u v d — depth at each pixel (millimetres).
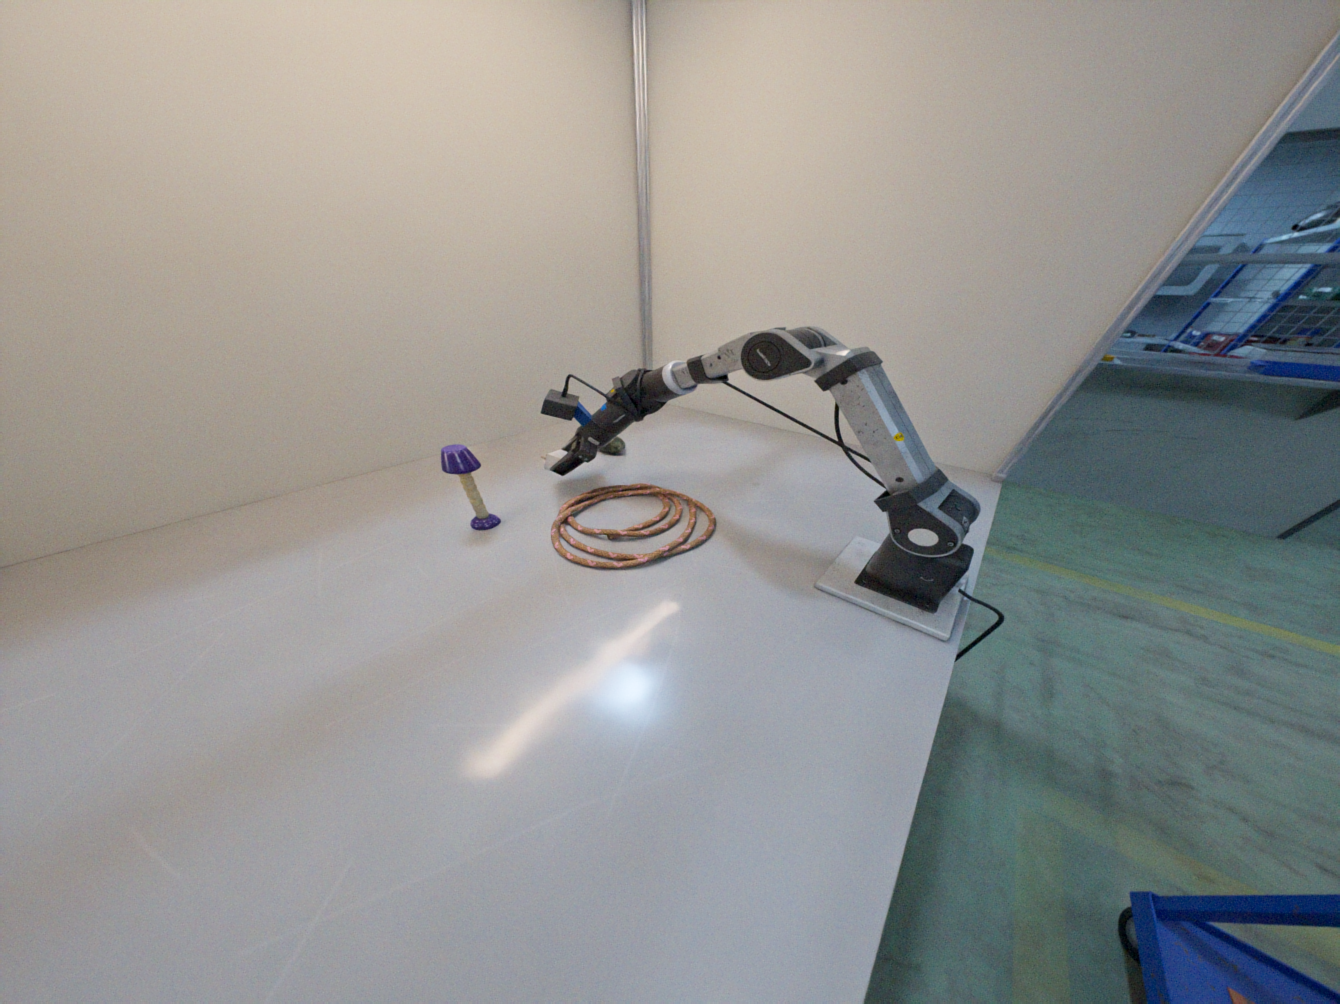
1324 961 701
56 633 394
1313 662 1284
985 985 667
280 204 503
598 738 316
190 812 266
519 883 239
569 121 701
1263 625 1423
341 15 468
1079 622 1415
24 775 283
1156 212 509
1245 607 1506
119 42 381
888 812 276
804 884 242
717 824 268
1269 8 402
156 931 218
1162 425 1945
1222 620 1442
